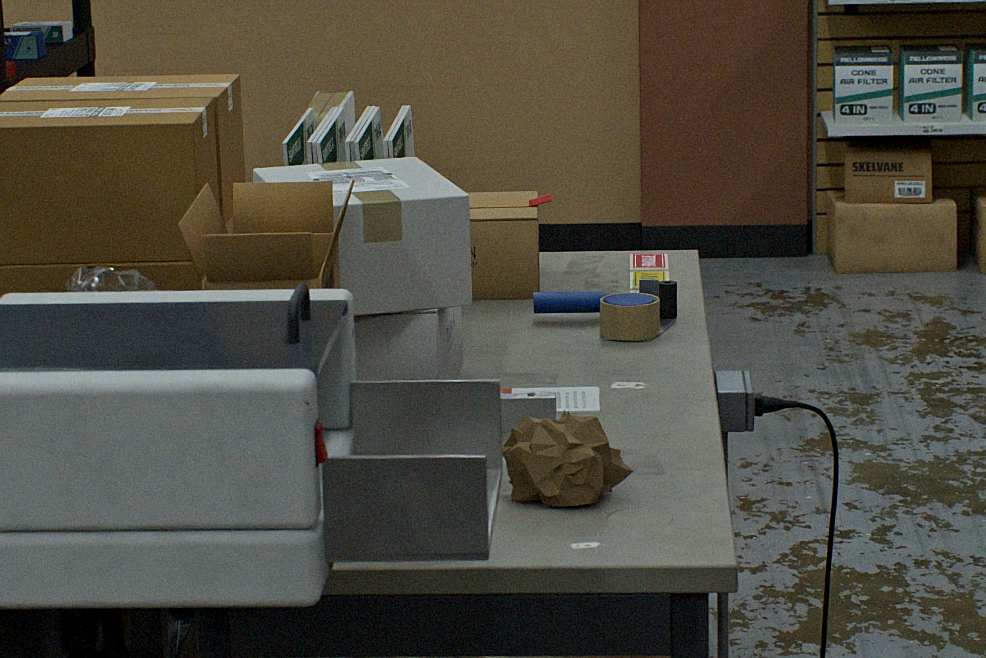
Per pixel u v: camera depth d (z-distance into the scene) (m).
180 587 2.095
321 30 7.529
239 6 7.524
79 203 4.509
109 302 2.343
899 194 7.286
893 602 4.684
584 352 3.401
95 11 7.551
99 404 2.059
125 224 4.517
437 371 3.072
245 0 7.519
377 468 2.109
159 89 4.866
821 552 4.966
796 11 7.372
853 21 7.421
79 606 2.107
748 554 4.966
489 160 7.601
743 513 5.214
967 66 7.284
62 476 2.076
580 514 2.729
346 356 2.341
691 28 7.400
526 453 2.744
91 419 2.062
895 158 7.264
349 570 2.583
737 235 7.547
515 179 7.611
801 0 7.363
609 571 2.568
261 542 2.082
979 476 5.416
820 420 5.862
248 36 7.545
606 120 7.552
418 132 7.591
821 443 5.683
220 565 2.088
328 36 7.533
